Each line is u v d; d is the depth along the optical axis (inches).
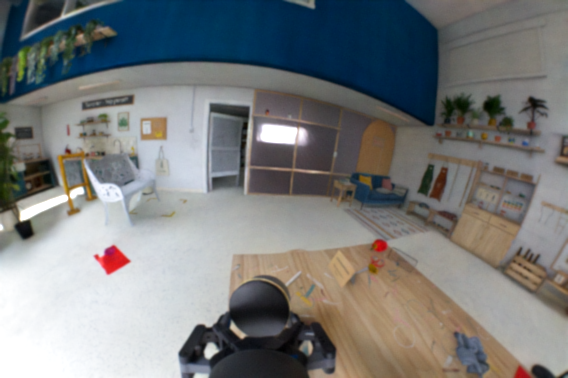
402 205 145.04
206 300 39.20
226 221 89.14
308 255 26.89
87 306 20.56
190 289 41.42
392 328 12.88
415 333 11.54
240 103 111.43
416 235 92.49
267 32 61.20
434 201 109.75
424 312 14.08
